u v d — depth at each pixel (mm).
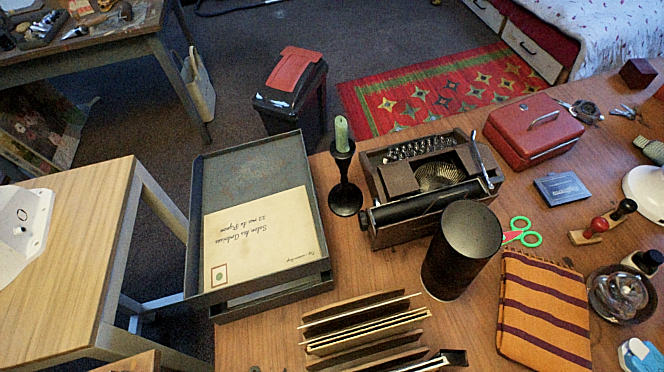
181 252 1526
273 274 498
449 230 582
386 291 564
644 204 668
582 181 737
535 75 2114
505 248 655
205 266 553
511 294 564
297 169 679
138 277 1465
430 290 598
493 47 2338
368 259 663
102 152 1976
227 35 2720
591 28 1684
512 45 2284
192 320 1334
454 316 585
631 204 613
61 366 1261
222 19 2900
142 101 2257
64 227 597
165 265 1492
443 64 2255
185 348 1270
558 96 913
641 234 651
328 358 477
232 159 710
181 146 1957
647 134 806
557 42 1902
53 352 466
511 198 724
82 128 2126
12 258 532
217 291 488
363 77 2226
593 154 781
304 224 590
